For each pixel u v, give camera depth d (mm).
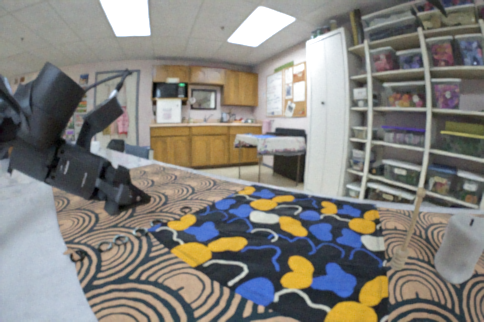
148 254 203
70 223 225
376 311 102
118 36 2069
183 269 186
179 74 3368
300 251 223
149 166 691
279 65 3286
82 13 1228
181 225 286
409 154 1327
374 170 1471
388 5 1156
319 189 2135
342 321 104
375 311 103
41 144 105
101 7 1269
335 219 302
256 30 2363
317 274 175
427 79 876
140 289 142
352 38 1618
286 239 254
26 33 962
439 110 835
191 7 1700
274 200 403
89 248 182
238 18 2020
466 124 676
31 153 97
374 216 292
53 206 266
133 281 151
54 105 108
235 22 2129
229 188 483
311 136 2240
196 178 562
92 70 2831
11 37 808
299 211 345
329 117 1941
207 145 3523
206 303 140
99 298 112
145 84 3389
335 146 1889
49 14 935
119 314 103
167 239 242
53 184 125
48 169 122
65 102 119
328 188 1998
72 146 147
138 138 3493
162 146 3188
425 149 968
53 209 255
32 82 91
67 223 221
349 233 251
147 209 333
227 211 348
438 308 67
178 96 3328
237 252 225
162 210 336
